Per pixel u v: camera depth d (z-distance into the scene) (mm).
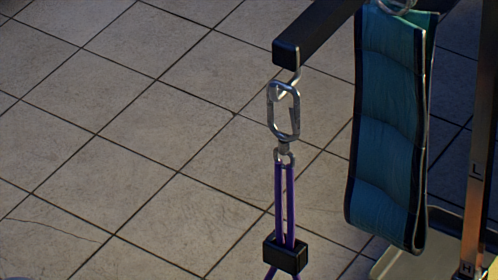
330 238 2702
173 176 2864
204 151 2916
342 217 2744
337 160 2870
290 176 1144
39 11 3326
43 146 2958
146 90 3079
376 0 1224
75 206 2814
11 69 3164
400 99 1271
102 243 2730
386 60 1253
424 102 1240
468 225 1607
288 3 3290
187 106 3029
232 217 2763
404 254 1887
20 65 3173
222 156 2901
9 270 2688
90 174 2883
